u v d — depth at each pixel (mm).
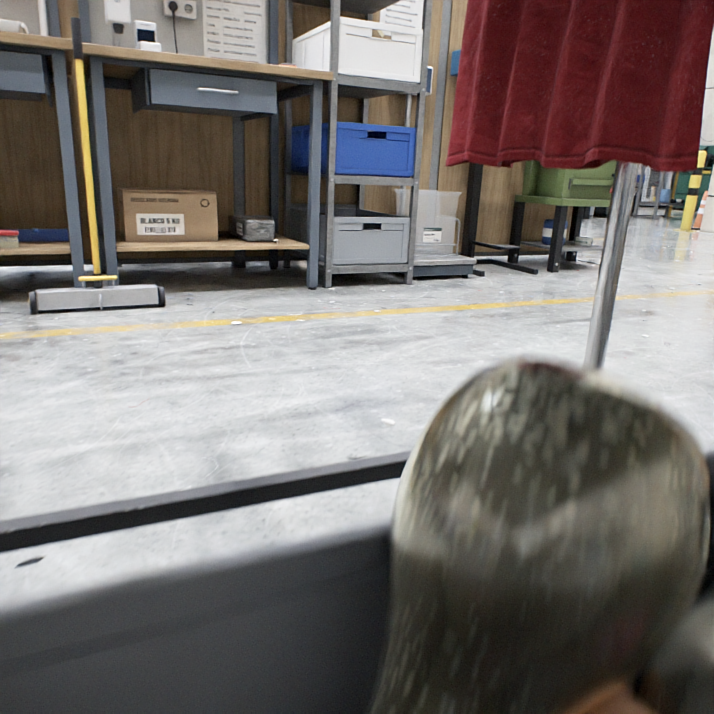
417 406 1429
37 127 2673
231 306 2348
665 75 649
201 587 231
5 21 1935
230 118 2994
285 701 265
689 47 609
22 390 1418
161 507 727
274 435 1241
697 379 1720
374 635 276
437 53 3341
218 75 2301
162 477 1057
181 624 232
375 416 1360
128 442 1182
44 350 1717
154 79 2216
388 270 2899
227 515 951
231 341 1885
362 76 2592
